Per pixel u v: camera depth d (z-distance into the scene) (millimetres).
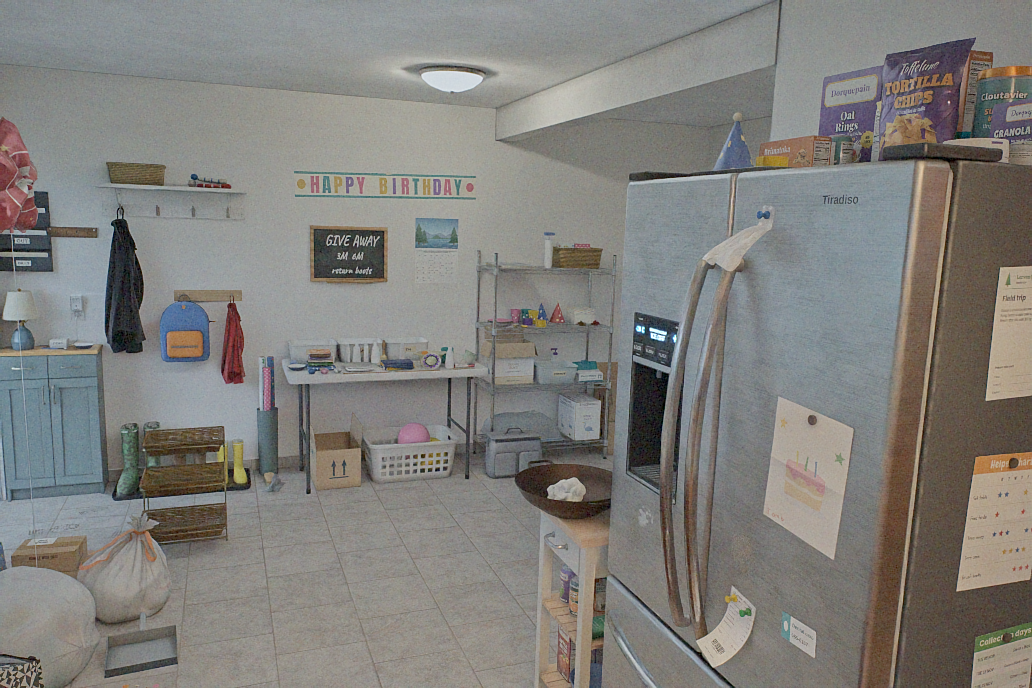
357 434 4883
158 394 4782
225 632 3087
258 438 4928
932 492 1271
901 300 1191
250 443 5026
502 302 5491
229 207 4697
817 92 2439
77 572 3321
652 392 2008
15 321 4450
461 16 2921
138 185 4366
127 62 4054
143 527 3193
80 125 4409
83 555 3422
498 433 5081
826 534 1352
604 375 5828
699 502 1715
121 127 4482
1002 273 1245
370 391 5254
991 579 1356
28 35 3503
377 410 5293
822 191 1339
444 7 2805
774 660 1493
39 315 4488
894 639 1298
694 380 1720
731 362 1593
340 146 4929
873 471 1250
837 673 1338
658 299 1854
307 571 3637
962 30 1962
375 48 3516
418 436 4888
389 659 2932
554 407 5773
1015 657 1415
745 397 1553
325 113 4865
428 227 5211
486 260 5399
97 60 4029
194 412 4874
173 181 4622
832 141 1906
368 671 2851
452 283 5338
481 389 5541
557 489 2425
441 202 5219
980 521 1323
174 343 4596
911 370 1211
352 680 2793
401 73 4095
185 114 4588
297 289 4976
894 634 1295
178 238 4681
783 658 1468
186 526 3892
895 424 1219
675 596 1736
